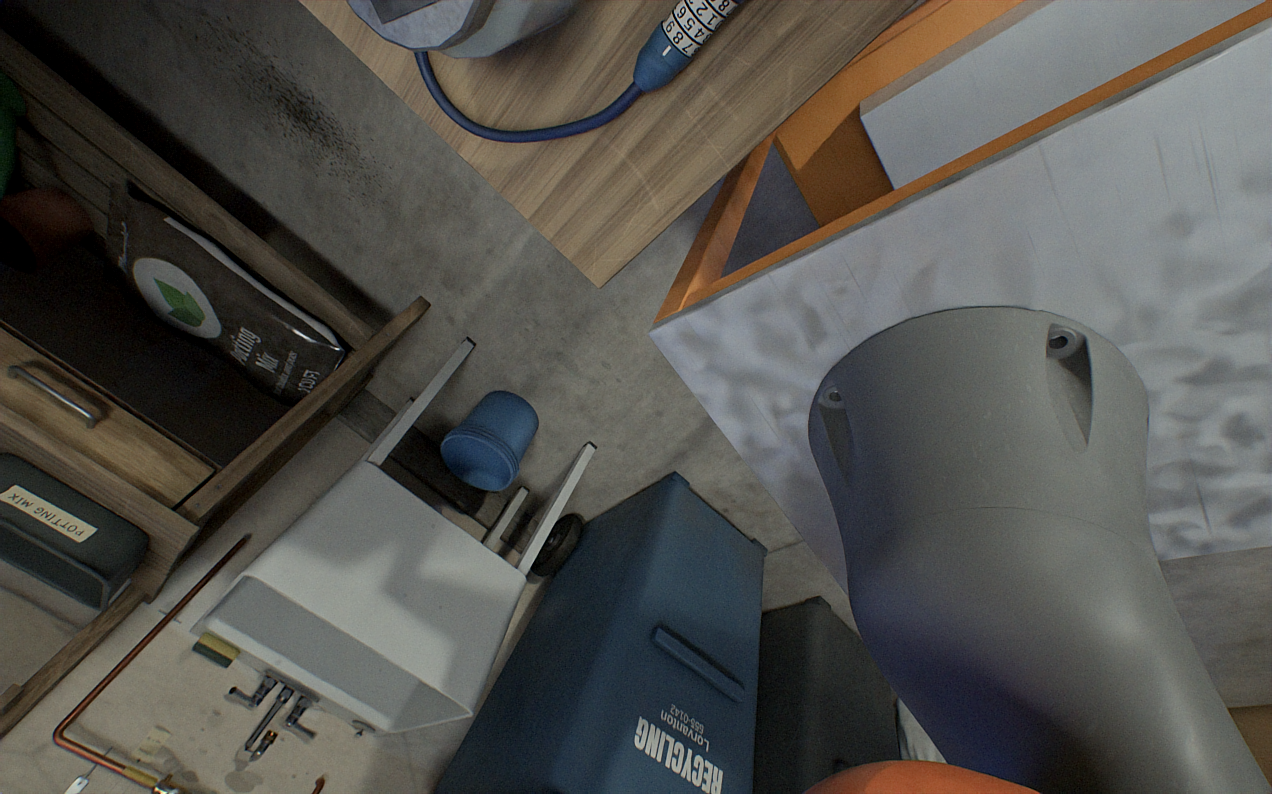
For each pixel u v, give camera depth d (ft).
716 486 6.152
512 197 1.493
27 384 3.387
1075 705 0.900
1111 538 0.999
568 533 6.650
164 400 5.438
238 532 5.361
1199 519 1.549
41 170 4.883
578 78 1.268
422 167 4.713
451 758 5.694
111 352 5.331
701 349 1.639
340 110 4.592
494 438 5.559
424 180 4.784
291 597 3.703
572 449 6.405
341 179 4.997
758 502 6.132
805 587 6.831
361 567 4.079
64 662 4.011
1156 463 1.480
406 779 5.370
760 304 1.500
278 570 3.726
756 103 1.205
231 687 4.844
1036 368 1.228
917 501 1.141
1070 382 1.271
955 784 0.768
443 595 4.381
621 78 1.245
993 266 1.287
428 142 4.561
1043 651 0.932
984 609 0.984
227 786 4.565
